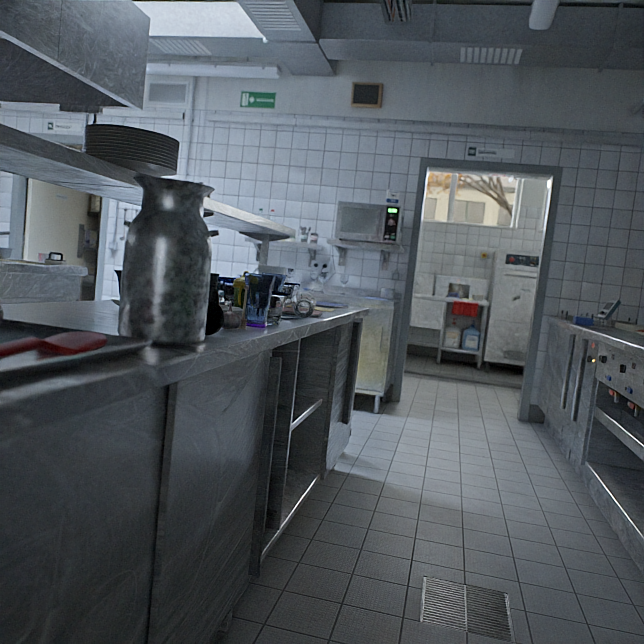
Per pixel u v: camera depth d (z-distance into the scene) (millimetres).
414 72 4930
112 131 1513
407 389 5763
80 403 702
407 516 2643
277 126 5216
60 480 758
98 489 849
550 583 2161
